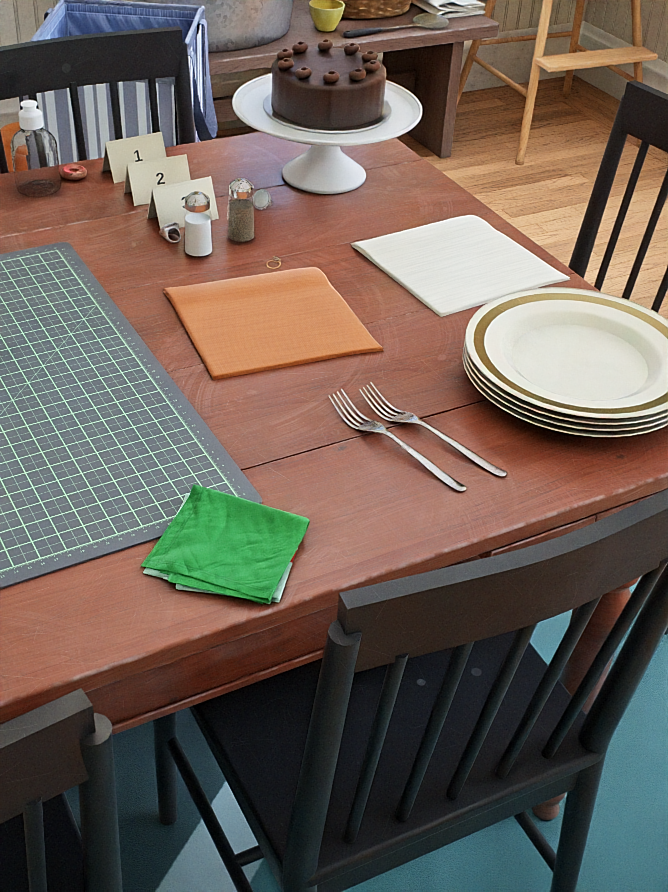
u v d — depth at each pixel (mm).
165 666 1088
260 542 1096
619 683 1200
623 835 1725
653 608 1115
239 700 1319
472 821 1262
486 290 1502
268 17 3114
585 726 1279
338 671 895
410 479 1195
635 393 1276
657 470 1227
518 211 3371
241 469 1195
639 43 3616
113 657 986
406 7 3408
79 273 1487
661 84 3910
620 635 1102
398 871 1660
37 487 1151
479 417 1287
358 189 1729
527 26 4084
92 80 1847
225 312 1427
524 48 4116
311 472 1196
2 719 952
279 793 1224
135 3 2713
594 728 1263
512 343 1352
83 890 1124
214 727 1287
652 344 1347
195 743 1819
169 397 1283
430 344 1400
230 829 1700
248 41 3118
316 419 1269
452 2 3462
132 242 1565
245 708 1311
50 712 772
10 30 3243
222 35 3070
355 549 1107
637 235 3289
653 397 1256
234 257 1546
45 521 1112
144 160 1720
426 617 901
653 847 1711
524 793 1256
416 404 1300
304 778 1020
